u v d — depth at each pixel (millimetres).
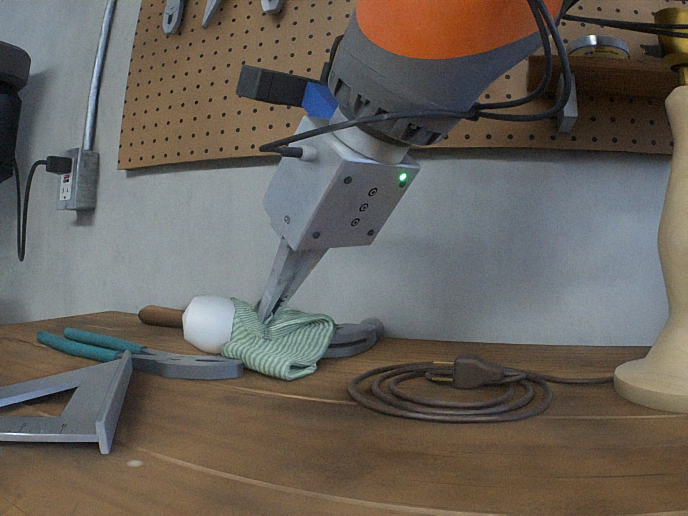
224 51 644
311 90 380
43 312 796
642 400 299
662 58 320
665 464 200
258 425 278
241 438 255
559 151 547
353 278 620
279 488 200
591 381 356
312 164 341
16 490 151
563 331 550
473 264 579
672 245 309
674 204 311
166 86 673
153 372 373
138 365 377
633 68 416
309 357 430
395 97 293
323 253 431
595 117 512
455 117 305
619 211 529
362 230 398
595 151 535
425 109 299
